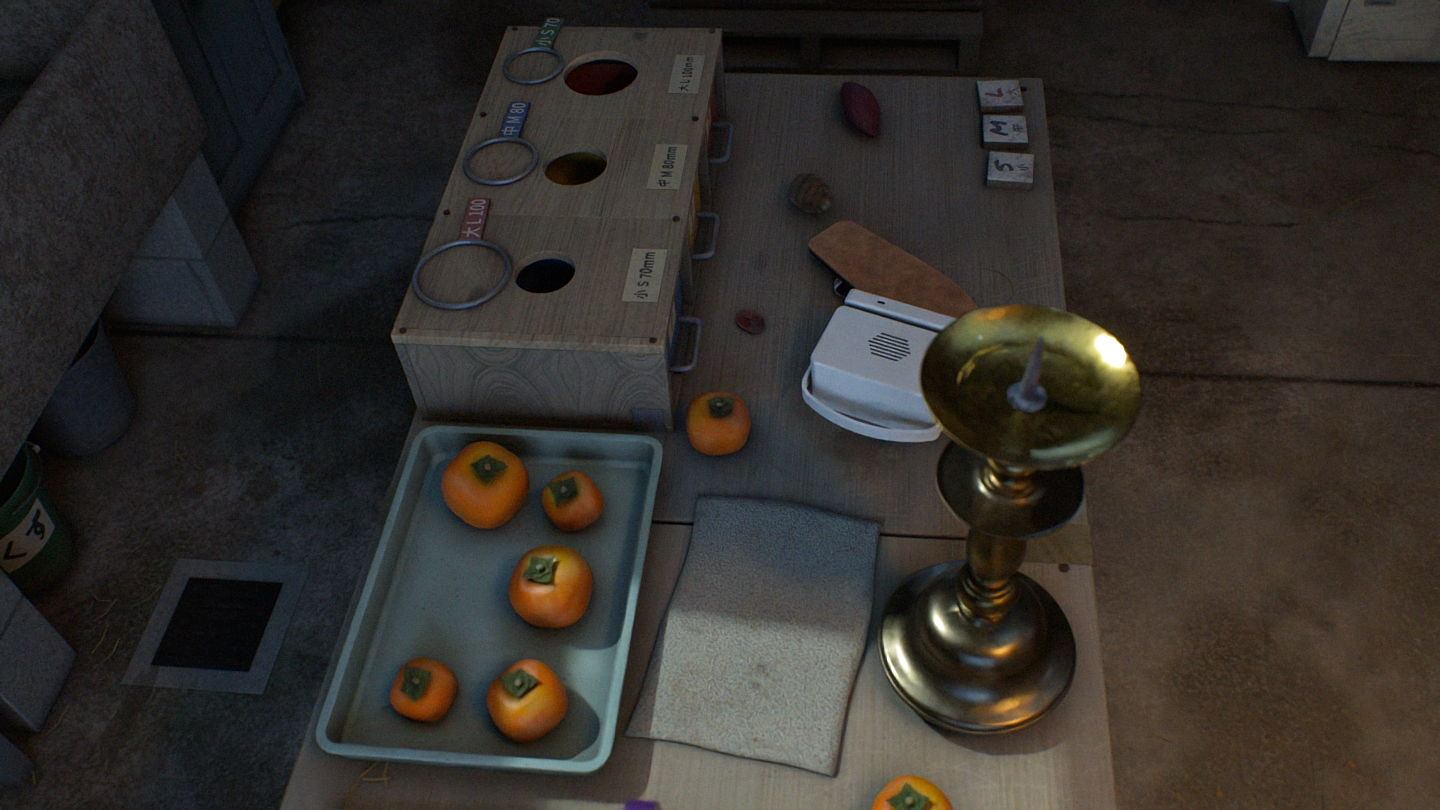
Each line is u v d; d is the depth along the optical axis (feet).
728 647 4.013
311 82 10.717
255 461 8.003
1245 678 6.649
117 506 7.827
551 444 4.502
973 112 5.771
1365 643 6.743
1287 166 9.312
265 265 9.221
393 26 11.215
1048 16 10.750
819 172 5.552
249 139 9.618
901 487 4.405
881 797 3.534
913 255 5.171
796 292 5.068
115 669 7.064
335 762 3.845
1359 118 9.627
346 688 3.913
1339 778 6.268
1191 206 9.084
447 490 4.261
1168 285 8.576
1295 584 7.002
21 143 6.309
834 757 3.749
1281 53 10.223
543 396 4.539
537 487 4.477
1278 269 8.616
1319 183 9.167
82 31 6.829
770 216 5.378
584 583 4.027
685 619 4.086
